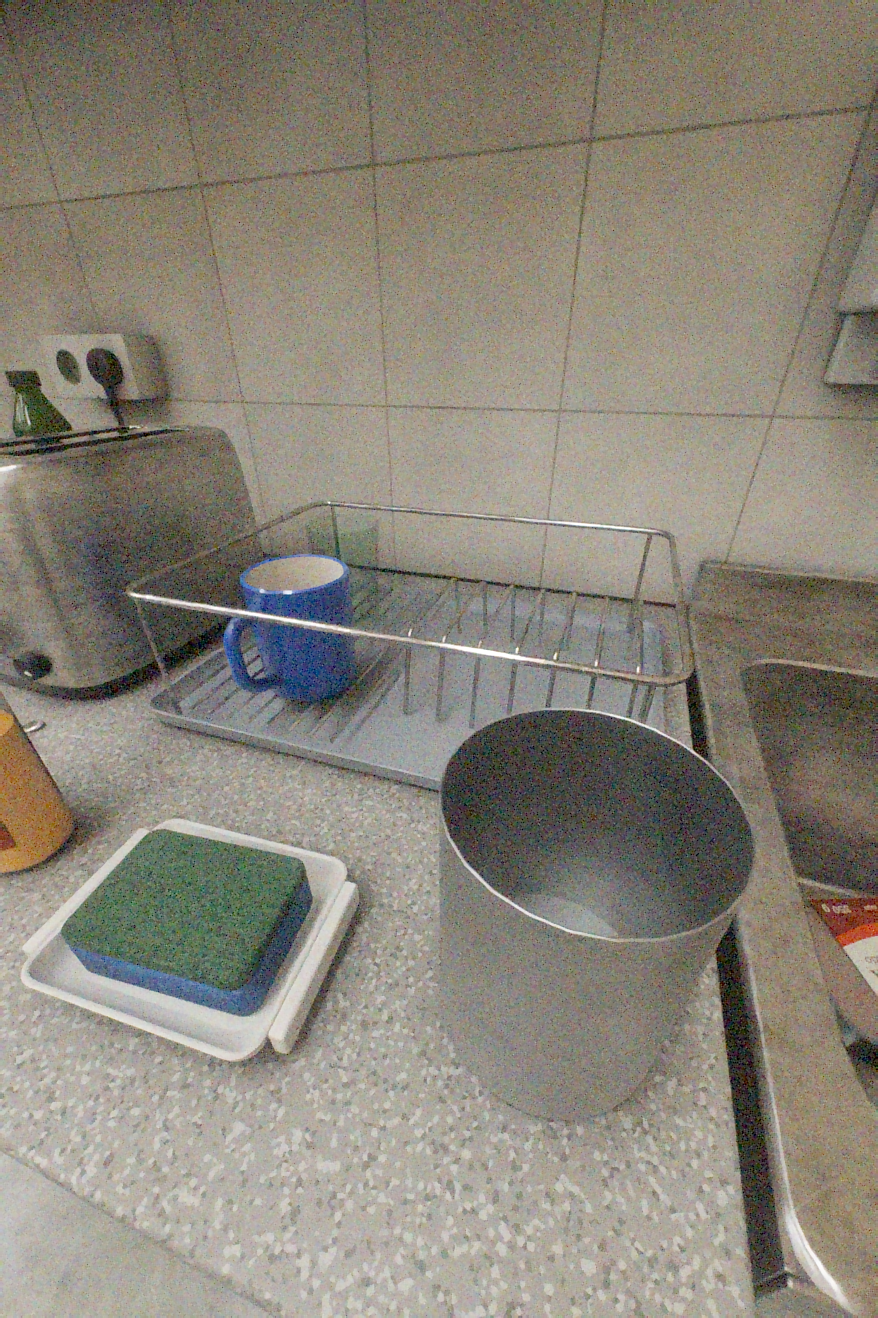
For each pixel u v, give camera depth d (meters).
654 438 0.517
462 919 0.160
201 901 0.238
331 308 0.551
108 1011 0.213
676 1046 0.219
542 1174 0.185
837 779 0.536
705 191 0.415
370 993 0.238
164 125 0.512
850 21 0.350
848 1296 0.161
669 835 0.206
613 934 0.258
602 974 0.135
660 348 0.477
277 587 0.413
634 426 0.517
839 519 0.502
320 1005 0.233
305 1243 0.171
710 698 0.438
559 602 0.610
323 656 0.382
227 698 0.409
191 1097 0.205
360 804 0.337
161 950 0.219
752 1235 0.191
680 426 0.505
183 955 0.217
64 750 0.385
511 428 0.556
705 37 0.374
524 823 0.245
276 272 0.550
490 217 0.467
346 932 0.263
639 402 0.505
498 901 0.137
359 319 0.547
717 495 0.526
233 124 0.493
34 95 0.536
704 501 0.532
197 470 0.470
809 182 0.394
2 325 0.695
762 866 0.296
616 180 0.428
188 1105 0.202
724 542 0.547
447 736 0.391
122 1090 0.207
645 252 0.446
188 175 0.528
